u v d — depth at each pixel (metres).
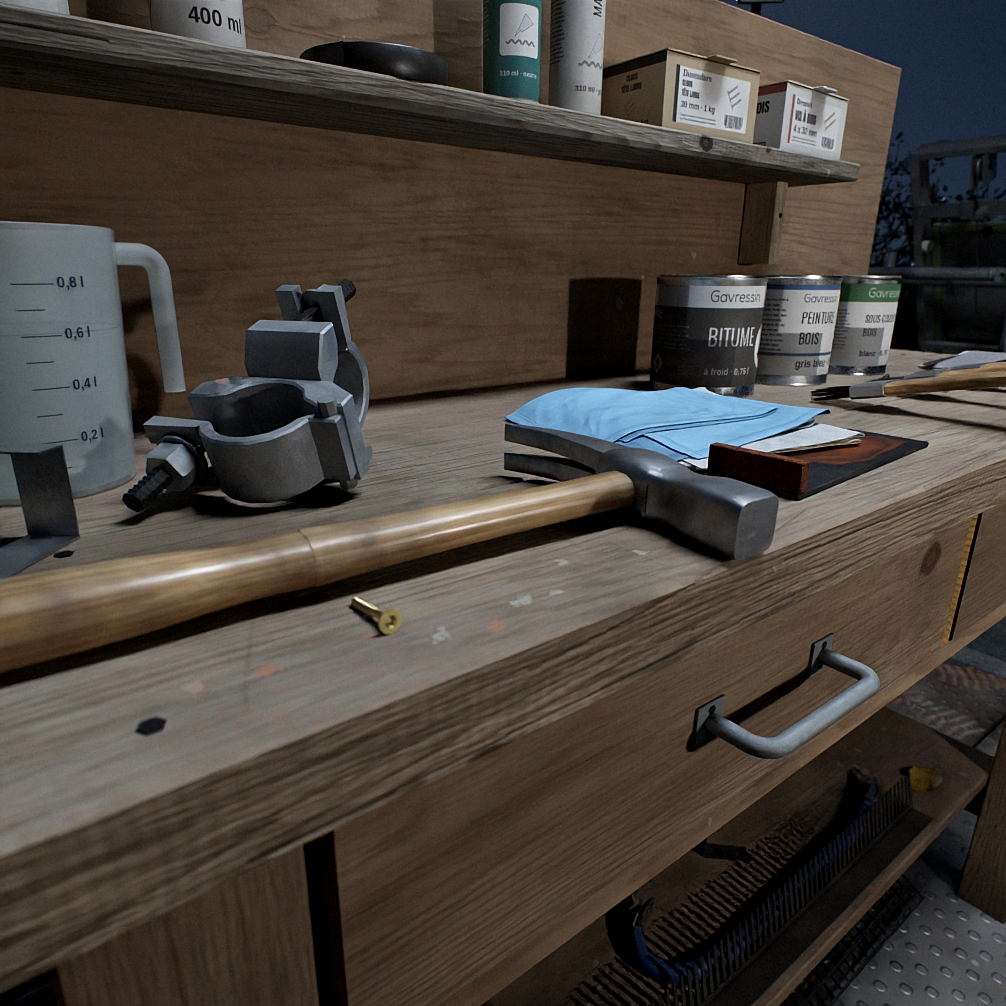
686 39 0.813
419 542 0.290
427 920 0.276
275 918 0.226
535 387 0.770
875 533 0.400
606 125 0.630
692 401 0.601
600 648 0.271
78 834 0.167
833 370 0.888
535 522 0.323
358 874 0.248
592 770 0.319
